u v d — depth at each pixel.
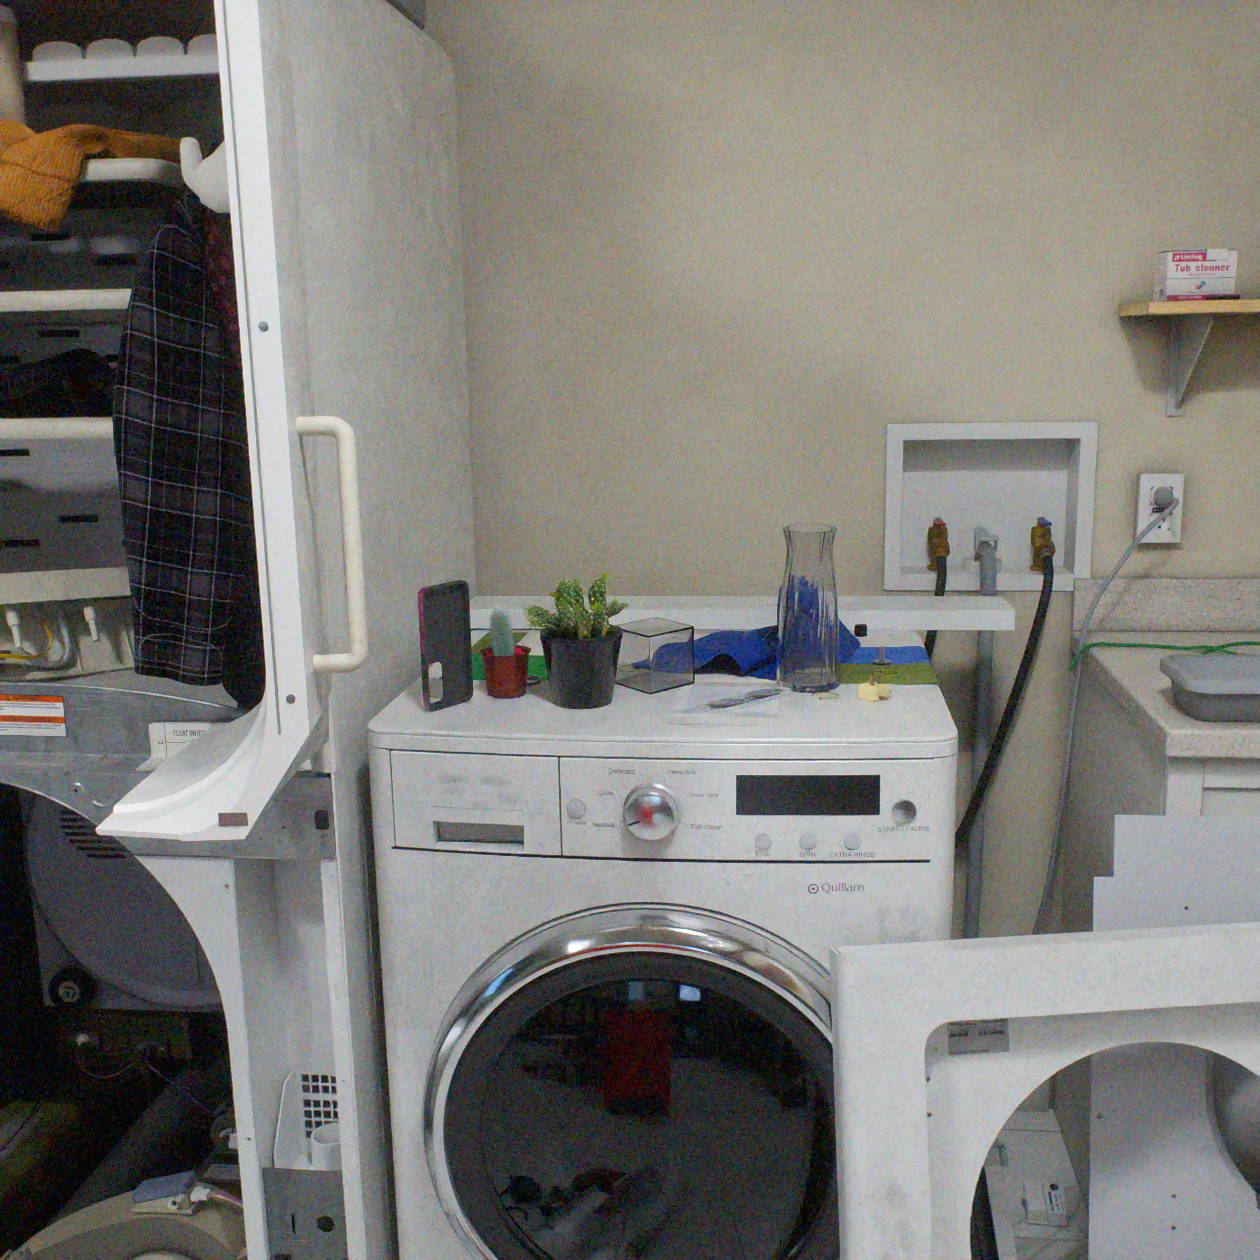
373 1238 1.732
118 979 2.289
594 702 1.628
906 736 1.492
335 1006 1.636
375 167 1.714
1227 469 2.225
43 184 1.501
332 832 1.584
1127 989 1.475
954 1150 1.503
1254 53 2.093
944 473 2.367
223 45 0.997
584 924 1.531
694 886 1.537
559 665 1.616
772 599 2.135
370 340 1.698
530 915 1.572
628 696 1.685
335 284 1.568
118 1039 2.344
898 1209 1.453
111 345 2.088
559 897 1.562
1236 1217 1.668
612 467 2.343
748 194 2.223
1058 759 2.358
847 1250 1.467
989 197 2.181
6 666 1.826
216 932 1.640
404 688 1.855
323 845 1.589
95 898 2.269
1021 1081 1.510
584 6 2.192
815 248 2.228
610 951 1.511
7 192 1.499
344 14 1.593
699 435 2.314
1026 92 2.142
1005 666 2.335
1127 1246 1.685
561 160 2.246
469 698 1.676
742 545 2.345
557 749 1.525
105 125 2.018
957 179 2.181
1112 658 2.092
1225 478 2.228
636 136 2.225
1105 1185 1.685
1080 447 2.241
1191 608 2.261
